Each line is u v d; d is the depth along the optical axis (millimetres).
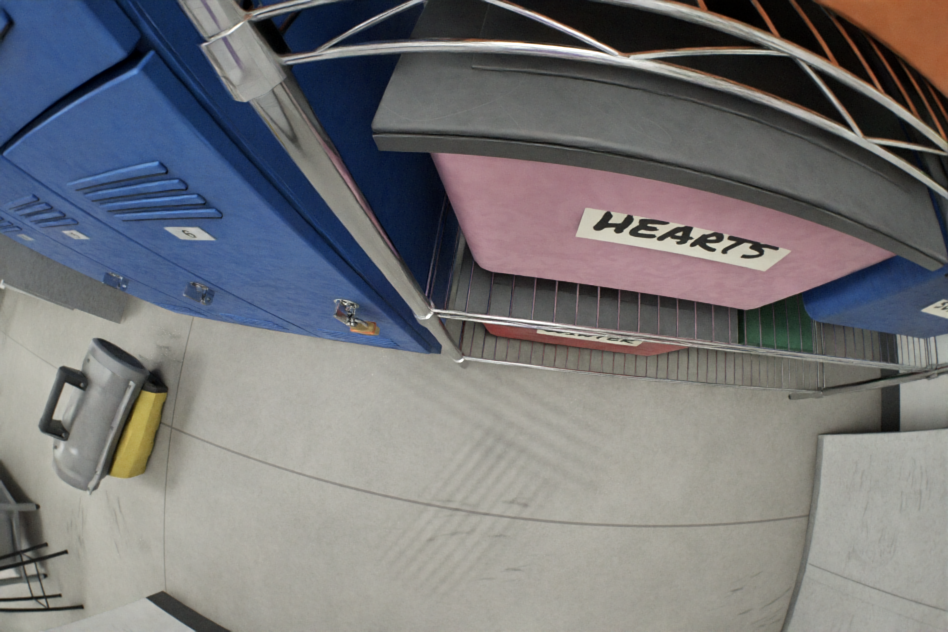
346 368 1037
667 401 953
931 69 65
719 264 327
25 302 1271
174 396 1047
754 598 759
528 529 892
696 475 891
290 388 1031
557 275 453
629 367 986
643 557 844
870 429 847
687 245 297
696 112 189
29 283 680
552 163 209
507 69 201
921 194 167
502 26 213
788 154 178
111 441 775
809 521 797
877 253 210
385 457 965
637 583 824
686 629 762
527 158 209
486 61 203
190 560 891
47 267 754
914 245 159
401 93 203
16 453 1013
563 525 889
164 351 1093
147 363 1087
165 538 911
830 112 185
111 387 785
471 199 298
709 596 785
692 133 184
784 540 799
